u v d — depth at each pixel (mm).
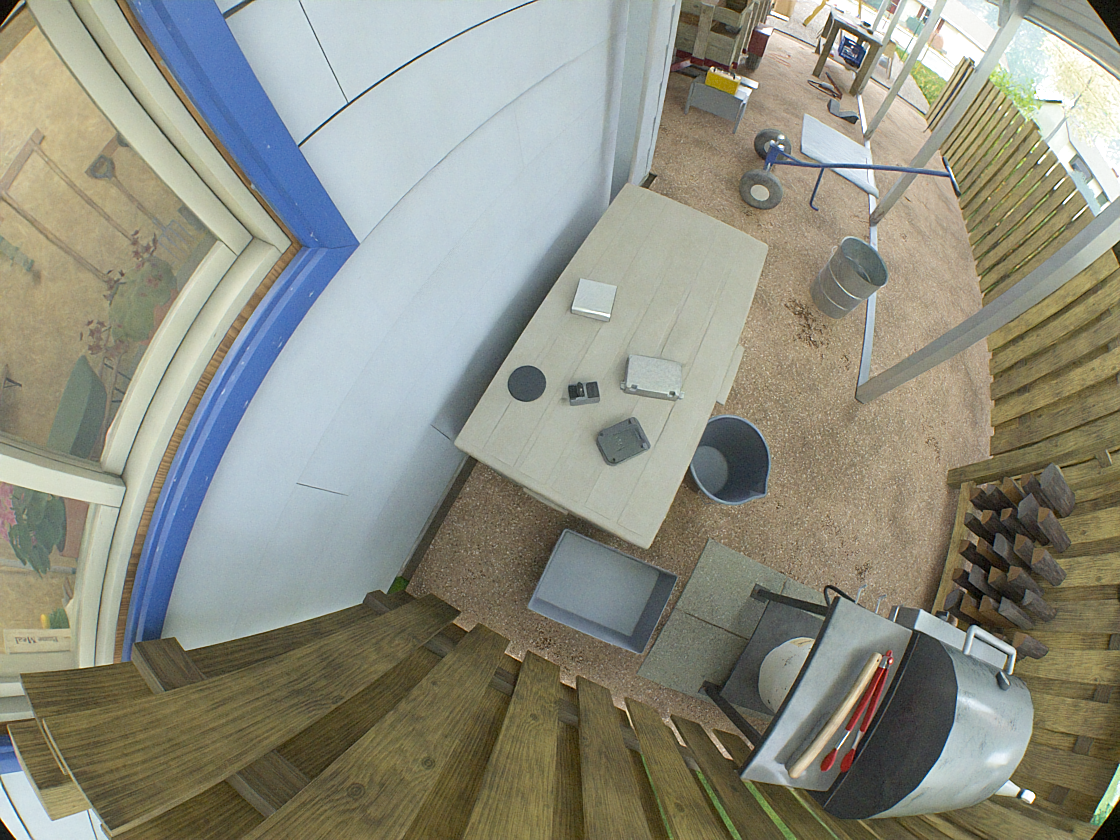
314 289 453
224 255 374
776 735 478
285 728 346
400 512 1160
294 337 495
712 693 1152
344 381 648
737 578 1335
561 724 900
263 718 334
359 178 442
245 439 476
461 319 966
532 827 387
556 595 1357
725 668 1237
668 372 930
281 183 315
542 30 530
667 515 1424
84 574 241
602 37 701
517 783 498
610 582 1363
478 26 414
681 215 1126
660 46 1028
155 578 322
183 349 365
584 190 1235
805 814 536
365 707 572
